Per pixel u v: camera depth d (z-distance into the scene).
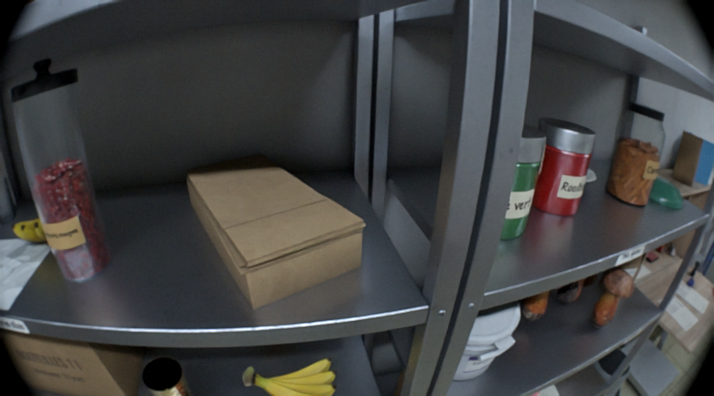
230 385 0.632
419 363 0.427
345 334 0.368
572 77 0.813
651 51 0.304
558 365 0.667
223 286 0.396
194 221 0.538
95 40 0.375
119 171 0.651
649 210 0.617
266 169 0.586
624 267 0.828
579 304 0.862
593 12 0.266
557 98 0.831
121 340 0.308
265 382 0.610
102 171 0.638
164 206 0.583
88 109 0.571
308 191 0.507
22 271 0.342
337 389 0.652
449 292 0.374
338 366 0.712
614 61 0.564
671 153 1.109
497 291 0.401
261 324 0.344
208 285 0.395
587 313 0.821
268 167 0.595
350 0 0.337
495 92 0.295
